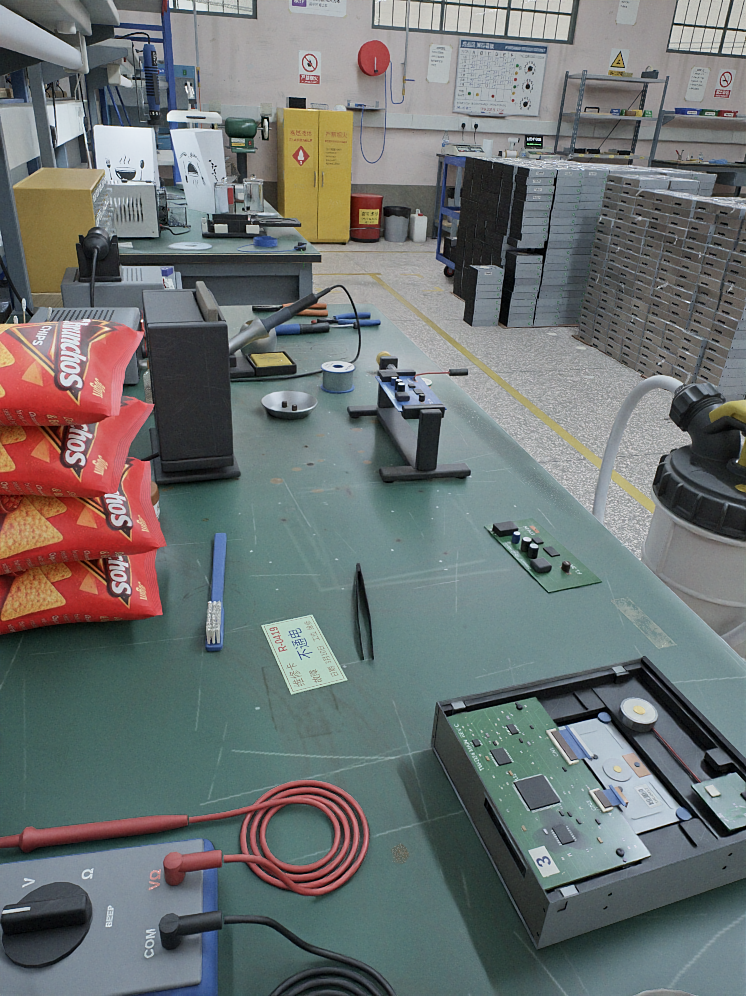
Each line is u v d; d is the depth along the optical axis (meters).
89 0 0.916
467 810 0.449
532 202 4.010
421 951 0.377
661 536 1.271
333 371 1.088
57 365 0.466
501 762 0.442
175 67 5.609
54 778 0.461
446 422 1.019
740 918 0.401
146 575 0.607
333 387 1.101
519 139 6.908
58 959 0.329
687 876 0.395
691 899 0.409
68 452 0.498
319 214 6.480
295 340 1.337
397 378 0.931
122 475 0.591
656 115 7.334
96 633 0.587
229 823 0.438
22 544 0.521
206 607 0.623
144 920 0.349
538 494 0.839
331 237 6.601
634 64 7.043
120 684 0.537
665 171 4.266
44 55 0.710
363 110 6.632
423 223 6.940
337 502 0.799
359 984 0.361
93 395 0.460
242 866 0.414
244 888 0.403
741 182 7.325
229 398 0.776
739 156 7.769
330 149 6.247
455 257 5.304
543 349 3.988
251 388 1.103
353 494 0.817
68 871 0.369
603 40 6.867
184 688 0.537
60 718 0.505
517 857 0.395
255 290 2.199
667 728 0.482
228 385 0.769
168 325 0.723
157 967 0.330
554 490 0.849
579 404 3.248
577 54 6.868
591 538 0.756
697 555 1.210
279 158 6.439
